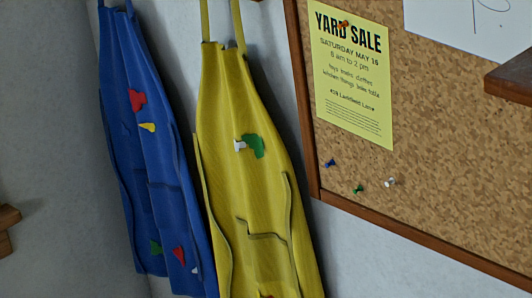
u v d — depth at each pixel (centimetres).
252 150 170.4
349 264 169.8
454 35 132.0
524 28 123.7
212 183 181.6
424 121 142.3
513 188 135.7
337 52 148.8
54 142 197.7
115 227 212.4
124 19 180.5
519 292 144.7
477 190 140.6
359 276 169.2
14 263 199.3
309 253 171.3
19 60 188.2
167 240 201.4
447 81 136.2
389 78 143.6
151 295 223.4
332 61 150.3
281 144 162.8
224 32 167.6
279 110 166.0
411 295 161.8
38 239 201.3
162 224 199.4
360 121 151.4
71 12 192.3
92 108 201.1
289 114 164.6
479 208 141.7
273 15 157.4
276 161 167.8
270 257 180.3
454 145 140.2
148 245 210.0
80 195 204.8
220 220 185.5
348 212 161.3
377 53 143.2
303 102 157.9
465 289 152.4
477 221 143.0
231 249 188.7
